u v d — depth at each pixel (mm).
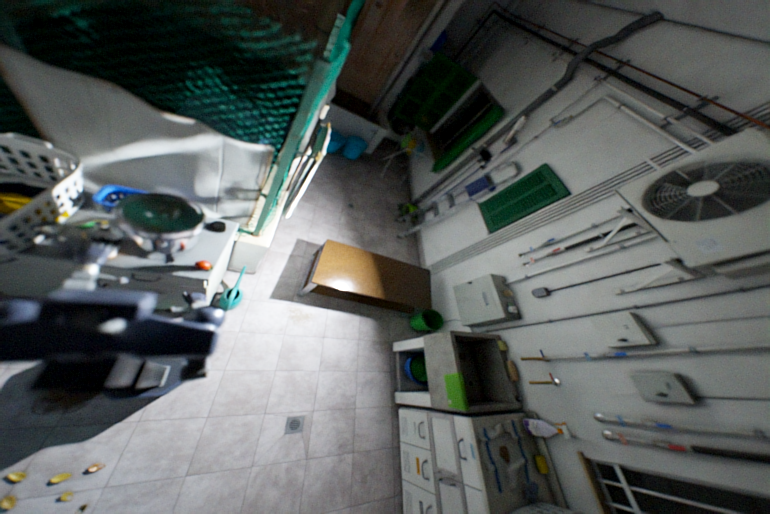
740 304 1187
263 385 1833
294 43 3819
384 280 2418
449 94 4152
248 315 2062
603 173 1905
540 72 2853
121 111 955
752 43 1470
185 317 834
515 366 1944
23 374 1361
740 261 1013
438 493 1555
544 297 1945
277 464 1622
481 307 2168
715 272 1149
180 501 1359
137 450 1391
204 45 3453
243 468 1542
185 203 1064
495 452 1474
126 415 1447
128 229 925
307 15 3525
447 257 3043
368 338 2446
